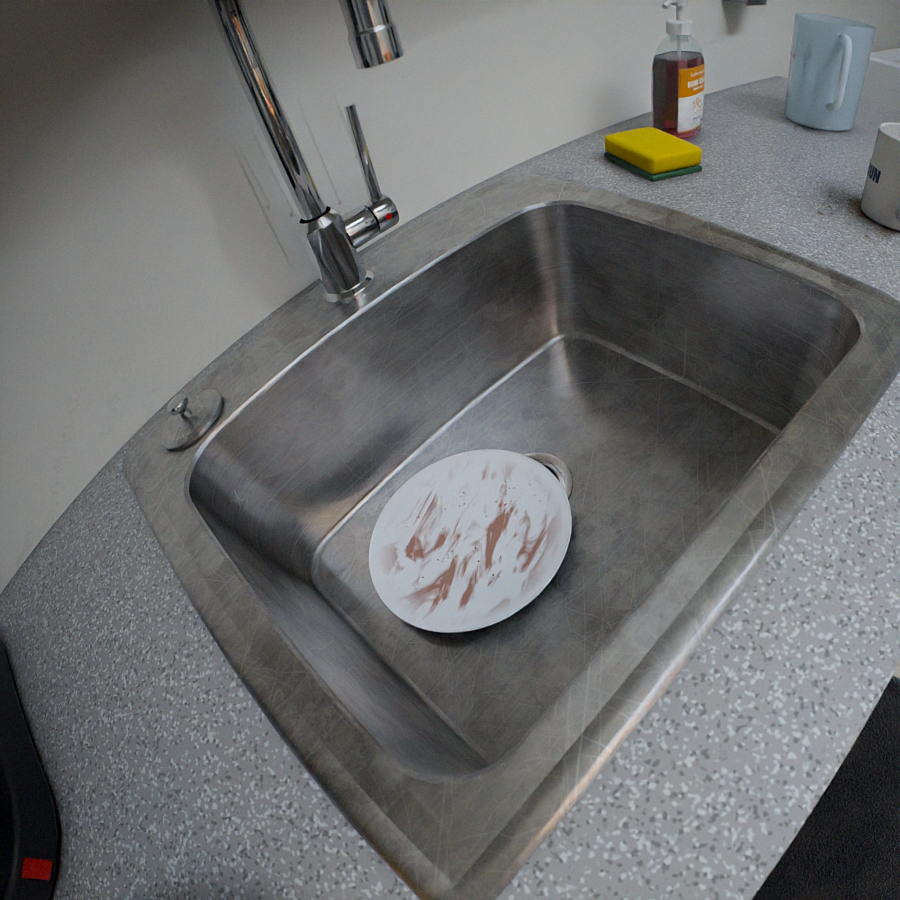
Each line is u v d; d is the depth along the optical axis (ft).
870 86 2.523
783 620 0.861
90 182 0.663
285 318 1.297
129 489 1.056
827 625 0.855
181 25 0.571
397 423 1.617
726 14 1.797
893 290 1.266
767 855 0.708
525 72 1.413
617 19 1.471
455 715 1.364
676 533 1.582
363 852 0.712
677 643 0.835
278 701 0.802
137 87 0.602
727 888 0.691
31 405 0.832
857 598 0.874
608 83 1.705
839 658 0.830
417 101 1.224
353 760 0.766
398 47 0.535
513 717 1.360
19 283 0.651
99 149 0.630
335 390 1.354
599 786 0.757
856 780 3.511
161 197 0.841
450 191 1.575
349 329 1.277
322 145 1.106
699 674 0.826
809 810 0.733
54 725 0.781
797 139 1.806
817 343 1.389
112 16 0.433
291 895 0.677
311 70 0.911
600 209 1.470
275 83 0.866
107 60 0.500
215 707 0.808
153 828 0.707
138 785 0.739
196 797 0.737
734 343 1.587
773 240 1.369
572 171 1.632
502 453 1.654
